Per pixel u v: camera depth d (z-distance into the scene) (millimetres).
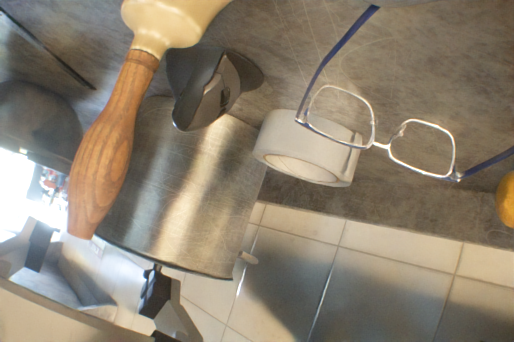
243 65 323
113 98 169
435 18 188
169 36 176
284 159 481
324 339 587
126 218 462
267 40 277
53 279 1530
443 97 270
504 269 428
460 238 458
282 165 480
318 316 610
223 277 514
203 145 473
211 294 821
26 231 154
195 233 472
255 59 315
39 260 159
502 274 428
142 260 1104
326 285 619
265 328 681
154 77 430
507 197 316
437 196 497
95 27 326
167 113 476
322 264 638
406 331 497
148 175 466
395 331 509
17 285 124
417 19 195
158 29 171
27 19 334
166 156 467
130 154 175
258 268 743
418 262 519
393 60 248
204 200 475
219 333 764
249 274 756
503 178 330
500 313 414
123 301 1124
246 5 237
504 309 411
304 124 306
